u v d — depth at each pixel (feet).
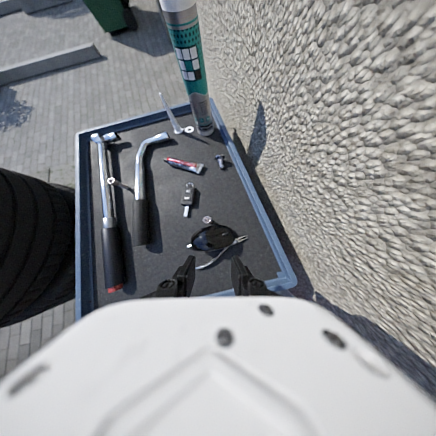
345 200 0.456
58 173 2.216
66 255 1.267
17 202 0.960
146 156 1.135
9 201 0.923
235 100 1.078
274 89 0.602
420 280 0.335
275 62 0.542
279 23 0.465
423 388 0.422
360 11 0.277
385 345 0.504
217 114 1.111
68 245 1.291
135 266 0.884
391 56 0.259
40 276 1.016
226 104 1.335
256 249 0.847
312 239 0.720
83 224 0.963
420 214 0.295
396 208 0.332
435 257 0.296
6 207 0.894
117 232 0.908
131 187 1.061
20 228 0.917
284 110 0.587
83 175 1.099
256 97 0.766
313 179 0.564
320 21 0.349
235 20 0.705
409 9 0.224
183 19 0.515
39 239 0.997
